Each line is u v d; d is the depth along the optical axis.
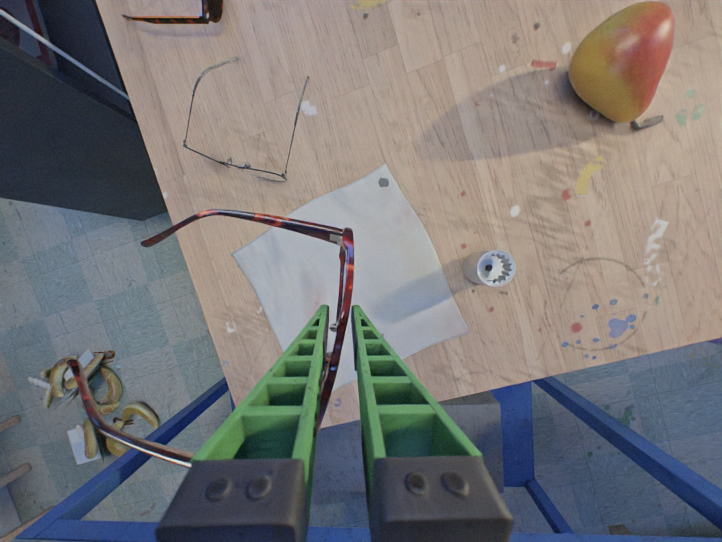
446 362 0.342
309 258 0.348
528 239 0.317
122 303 1.219
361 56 0.319
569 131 0.302
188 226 0.363
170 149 0.356
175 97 0.348
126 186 0.783
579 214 0.309
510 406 0.921
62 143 0.553
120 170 0.700
